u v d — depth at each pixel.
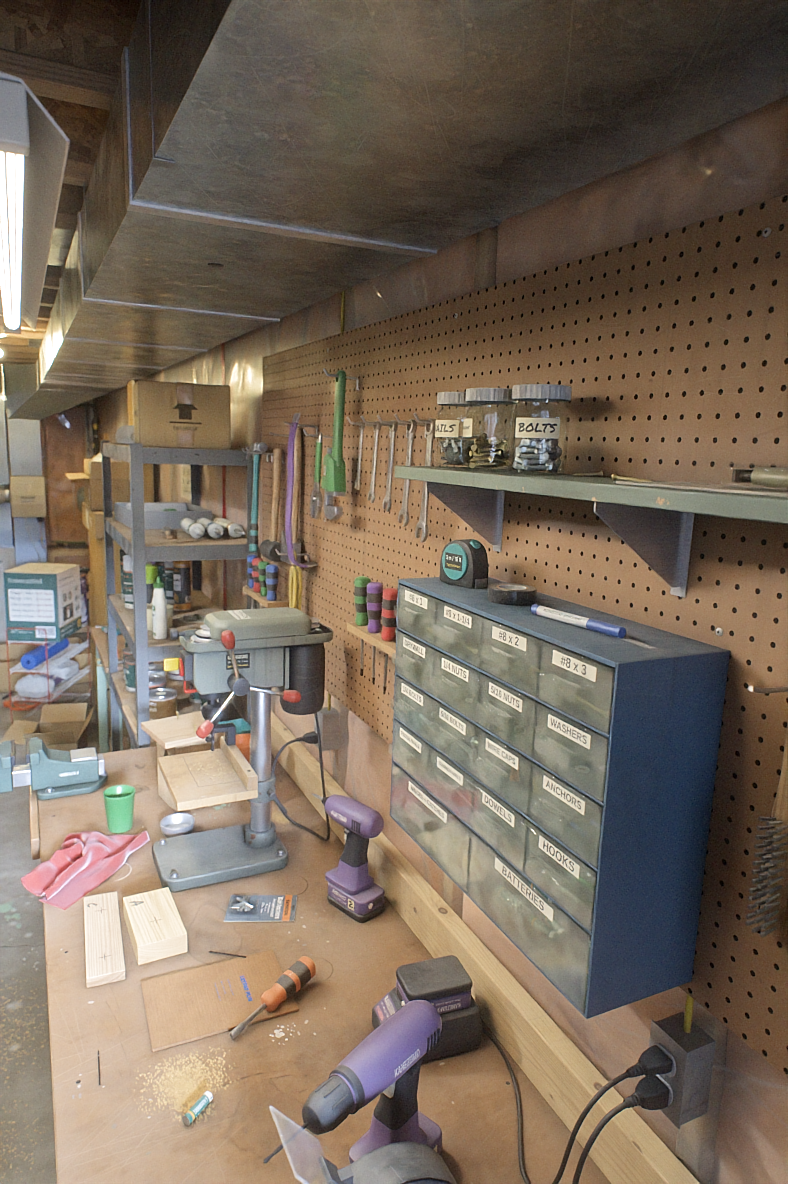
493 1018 1.274
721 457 0.827
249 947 1.469
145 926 1.460
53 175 0.658
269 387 2.283
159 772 2.057
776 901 0.769
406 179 0.996
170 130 0.874
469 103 0.771
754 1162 0.894
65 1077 1.161
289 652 1.720
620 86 0.727
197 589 3.371
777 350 0.761
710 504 0.659
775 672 0.781
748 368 0.792
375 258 1.430
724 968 0.859
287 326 2.232
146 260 1.513
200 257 1.466
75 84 1.306
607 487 0.773
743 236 0.790
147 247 1.410
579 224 1.076
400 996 1.238
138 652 2.414
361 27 0.642
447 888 1.522
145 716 2.460
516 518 1.175
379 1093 0.923
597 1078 1.081
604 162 0.922
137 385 2.347
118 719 3.326
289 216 1.185
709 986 0.880
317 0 0.607
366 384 1.652
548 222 1.143
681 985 0.919
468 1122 1.107
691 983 0.904
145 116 0.995
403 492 1.423
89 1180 1.004
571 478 0.895
